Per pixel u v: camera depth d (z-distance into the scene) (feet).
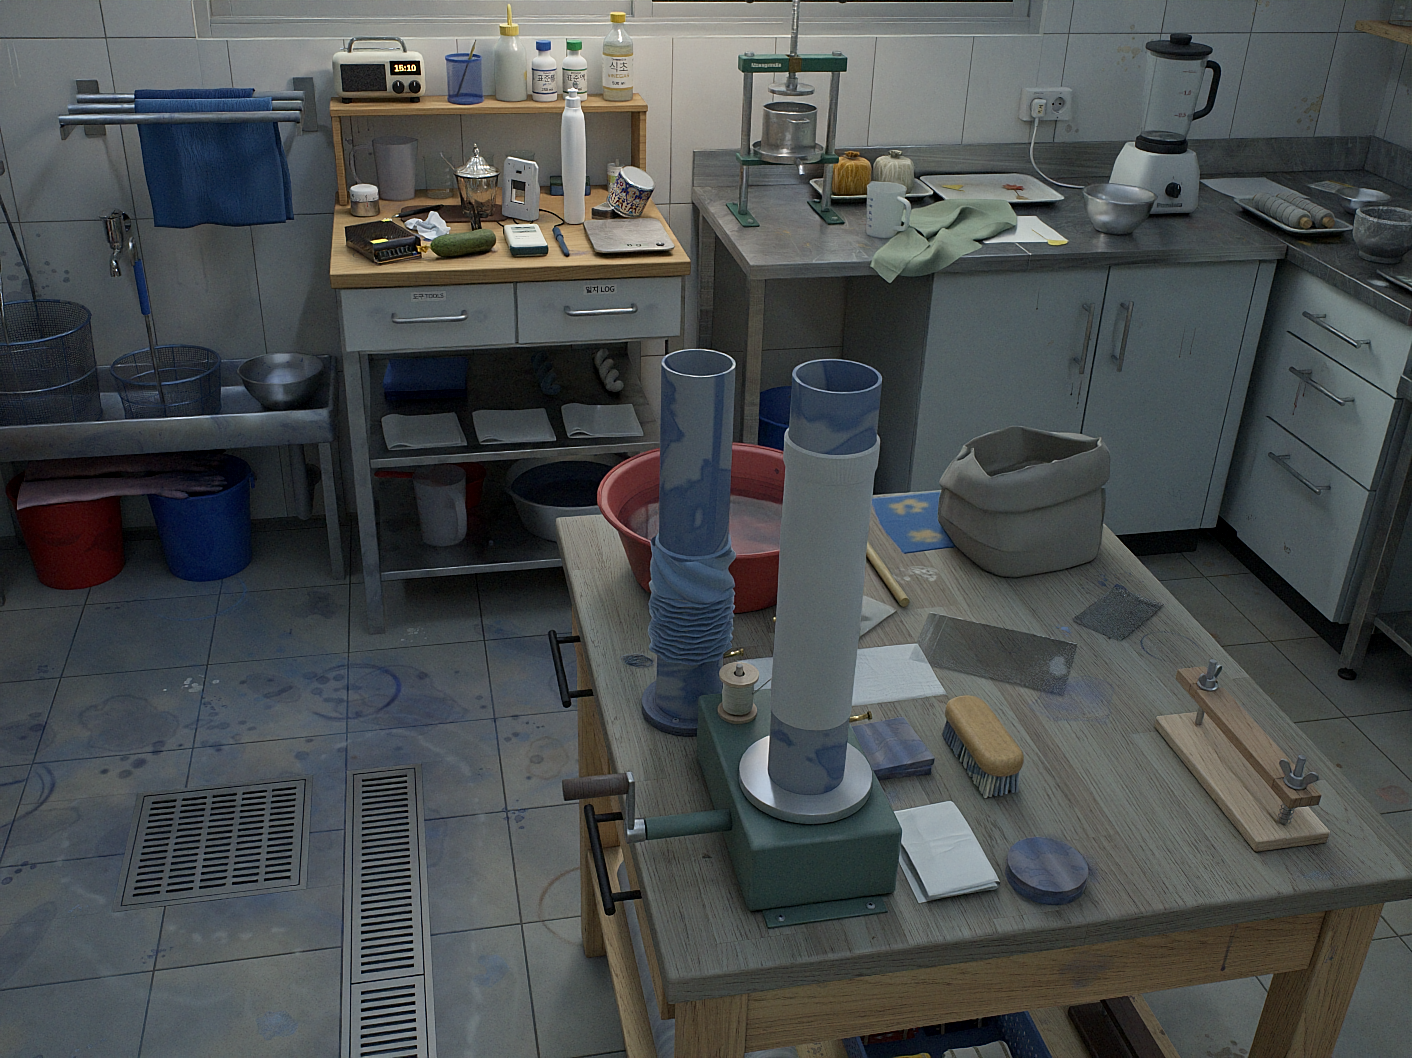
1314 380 10.433
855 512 3.994
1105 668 5.724
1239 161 12.275
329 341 11.410
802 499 3.981
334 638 10.471
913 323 10.561
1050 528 6.264
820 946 4.329
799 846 4.339
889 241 10.113
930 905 4.500
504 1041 7.240
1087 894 4.566
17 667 10.019
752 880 4.368
